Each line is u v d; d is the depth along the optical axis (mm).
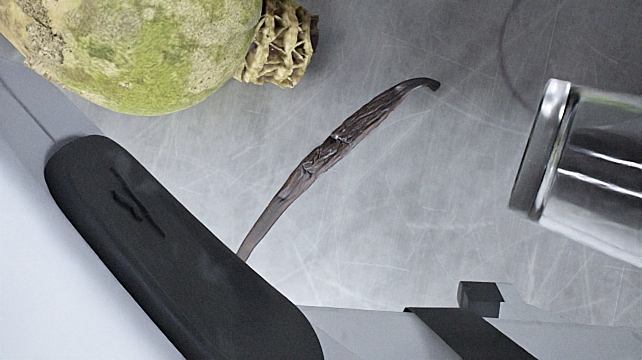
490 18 431
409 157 431
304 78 437
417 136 431
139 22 340
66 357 64
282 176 436
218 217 437
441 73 432
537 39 429
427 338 182
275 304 85
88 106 445
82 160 74
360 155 433
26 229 65
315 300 431
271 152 437
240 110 439
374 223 431
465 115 430
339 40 436
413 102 432
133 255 69
